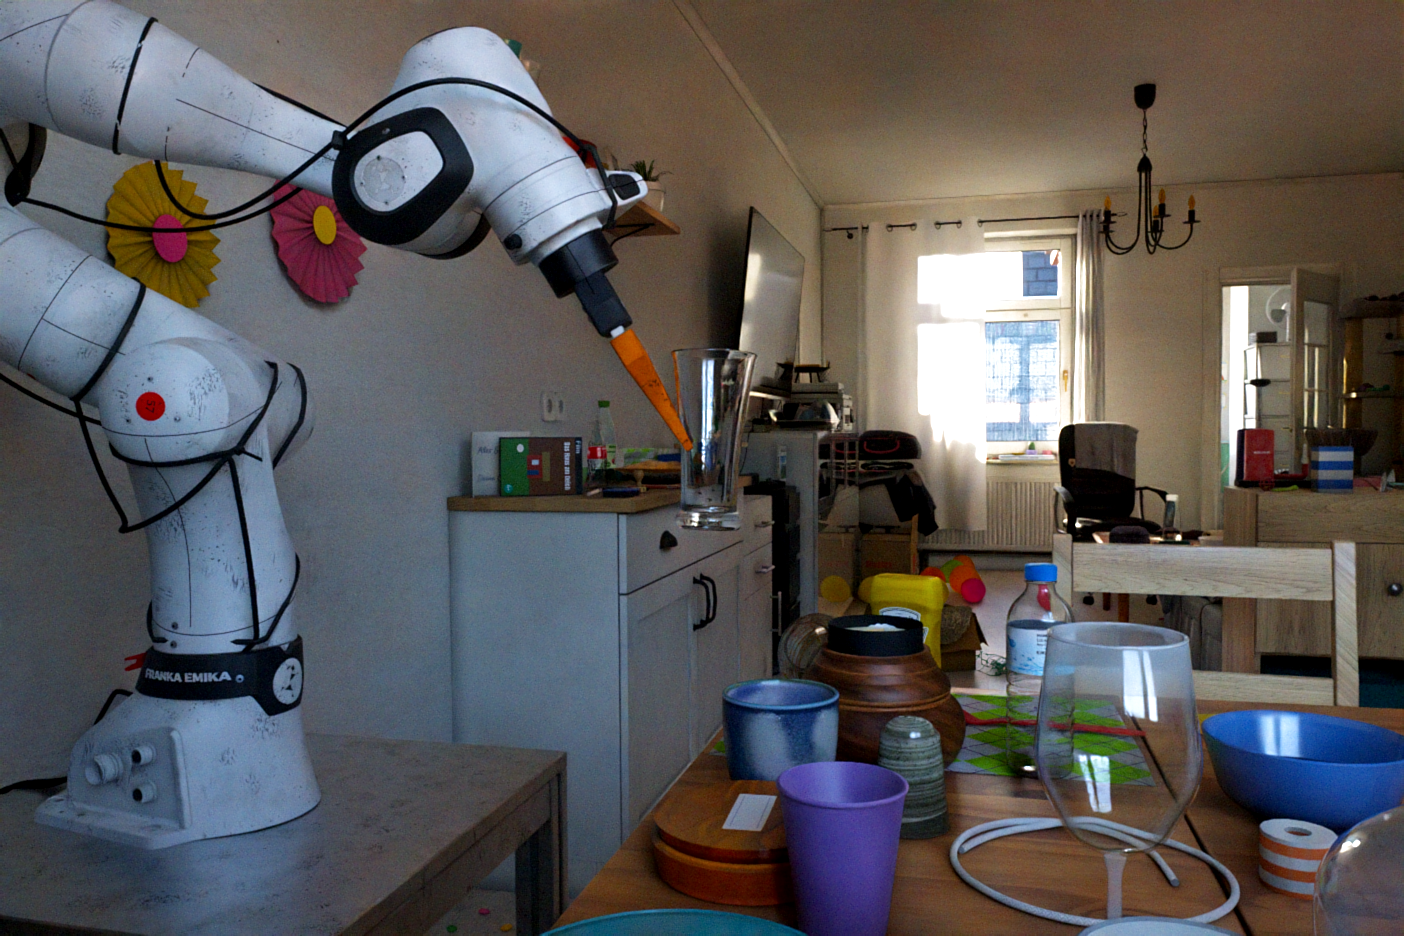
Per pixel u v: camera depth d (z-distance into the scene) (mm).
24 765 1329
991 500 7799
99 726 859
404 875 745
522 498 2347
